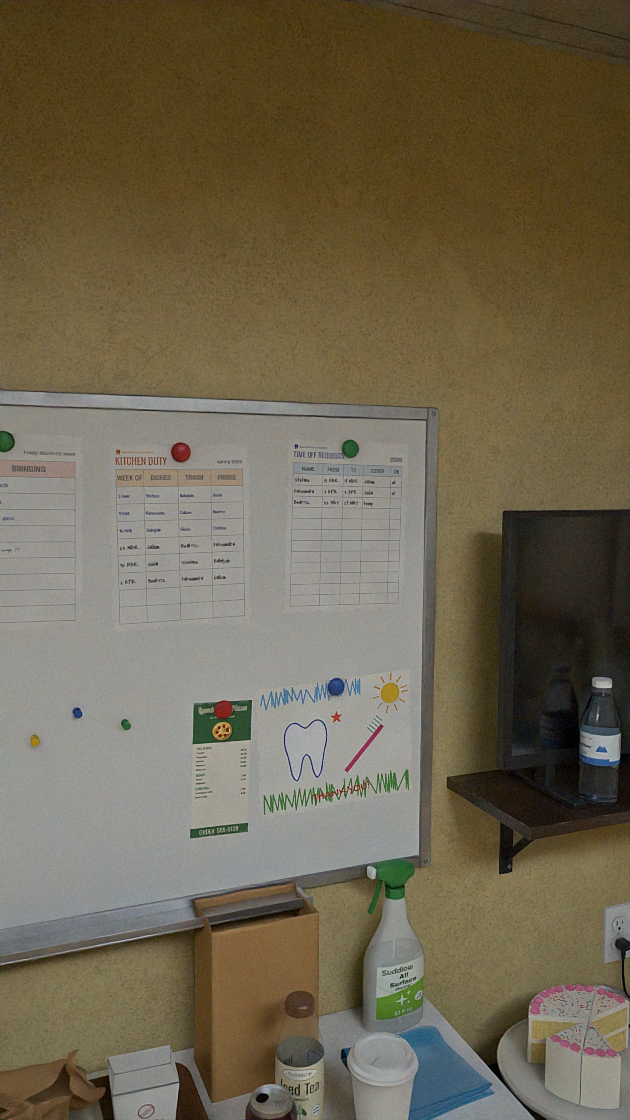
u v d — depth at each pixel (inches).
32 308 48.95
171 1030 55.58
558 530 57.13
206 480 52.92
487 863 63.86
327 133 54.70
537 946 66.25
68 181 49.13
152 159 50.78
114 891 52.83
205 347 52.86
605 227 63.29
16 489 48.82
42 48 48.07
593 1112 54.51
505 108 59.37
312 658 56.57
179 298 52.02
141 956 54.43
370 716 58.50
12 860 50.40
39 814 50.77
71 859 51.69
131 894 53.25
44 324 49.26
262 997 51.77
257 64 52.67
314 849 57.74
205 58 51.47
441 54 57.23
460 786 60.16
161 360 51.92
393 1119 45.85
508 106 59.44
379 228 56.56
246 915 53.36
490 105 58.91
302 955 52.68
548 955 66.72
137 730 52.57
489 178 59.33
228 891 55.40
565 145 61.43
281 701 55.97
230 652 54.41
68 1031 53.05
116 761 52.24
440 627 60.73
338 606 56.97
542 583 56.99
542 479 62.97
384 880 57.05
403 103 56.49
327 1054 55.47
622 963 68.54
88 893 52.24
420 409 57.83
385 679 58.72
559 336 62.53
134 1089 46.32
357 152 55.56
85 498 50.32
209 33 51.44
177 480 52.25
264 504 54.48
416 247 57.67
